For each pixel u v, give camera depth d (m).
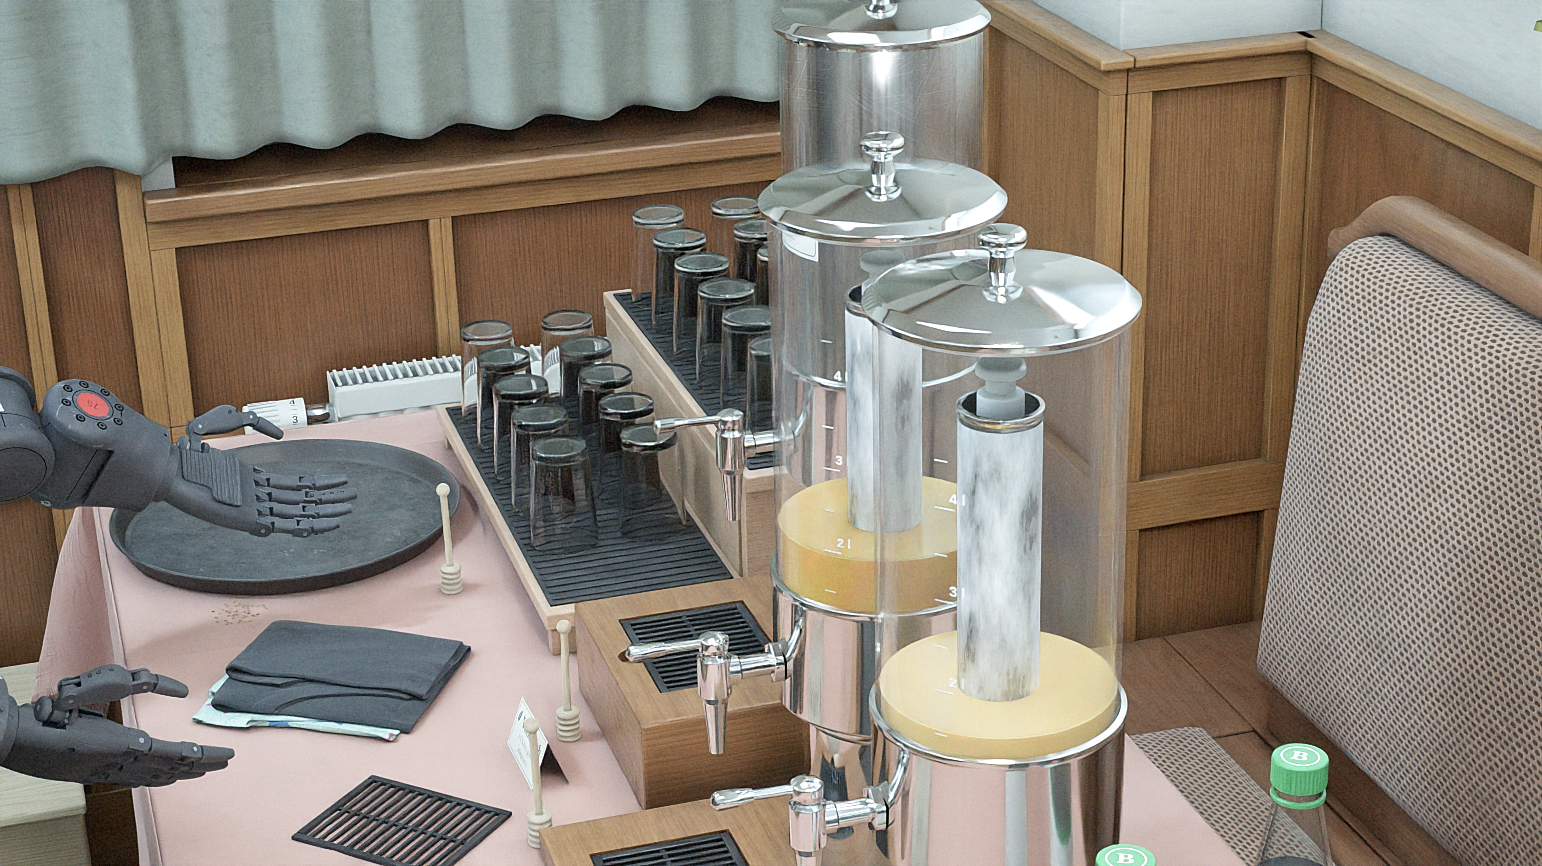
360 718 2.264
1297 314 3.018
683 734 2.097
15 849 2.973
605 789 2.159
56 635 2.898
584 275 3.370
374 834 2.095
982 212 1.767
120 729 1.917
